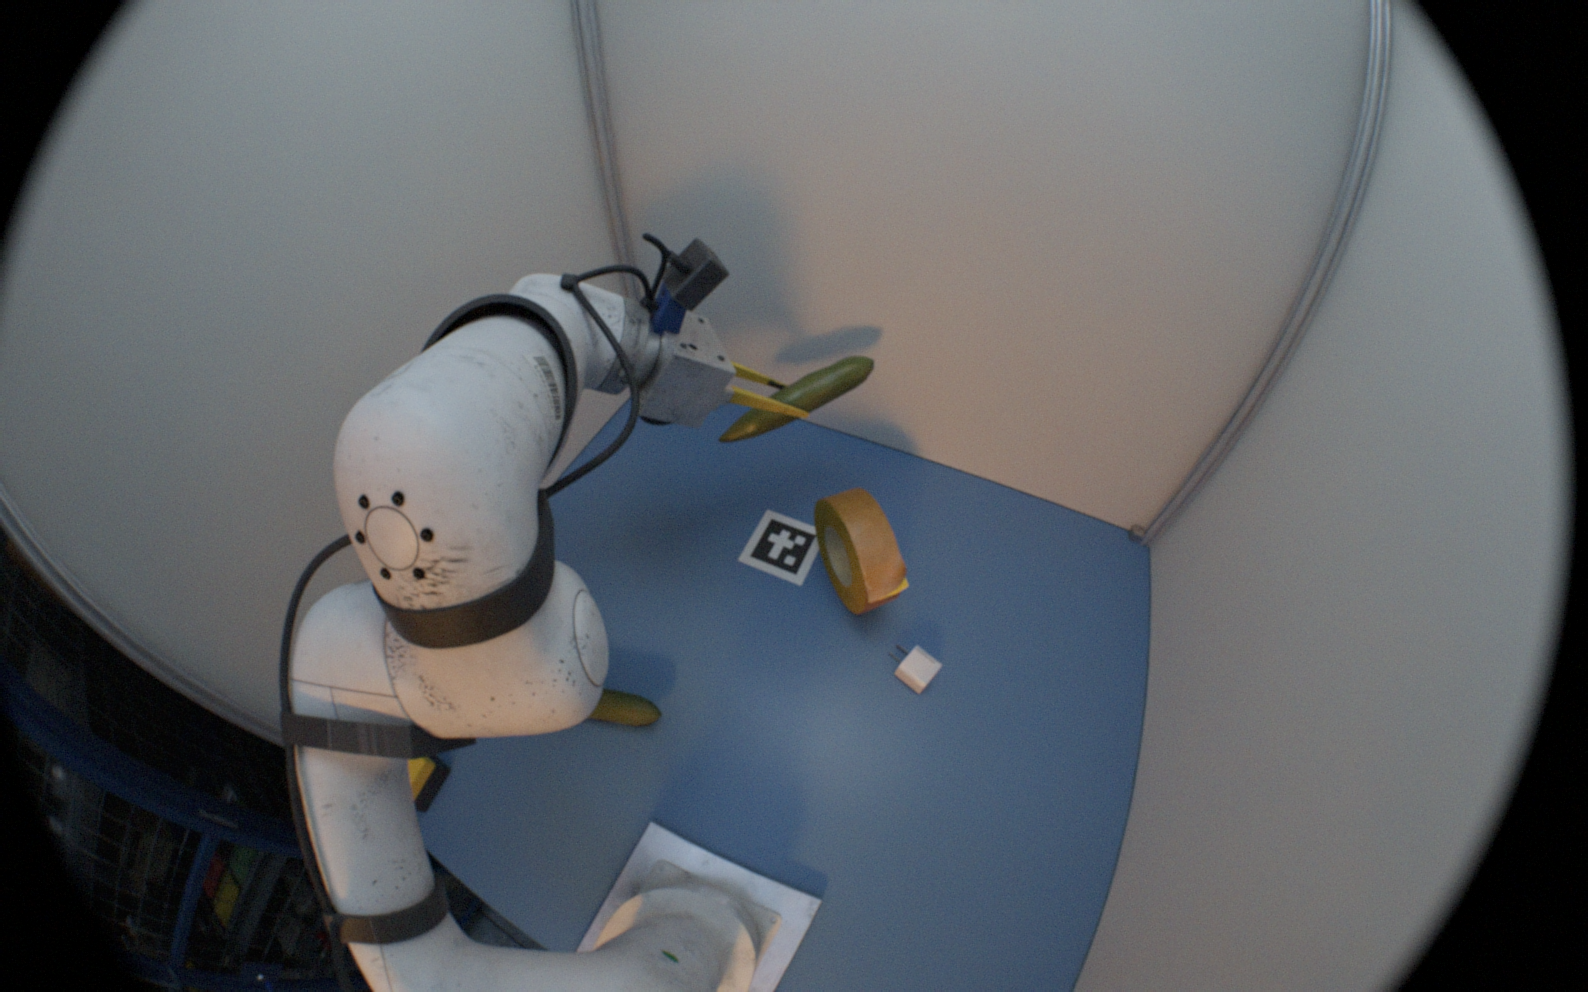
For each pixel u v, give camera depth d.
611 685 0.505
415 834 0.174
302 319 0.279
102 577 0.114
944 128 0.374
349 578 0.393
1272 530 0.312
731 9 0.348
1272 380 0.340
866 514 0.485
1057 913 0.318
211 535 0.232
